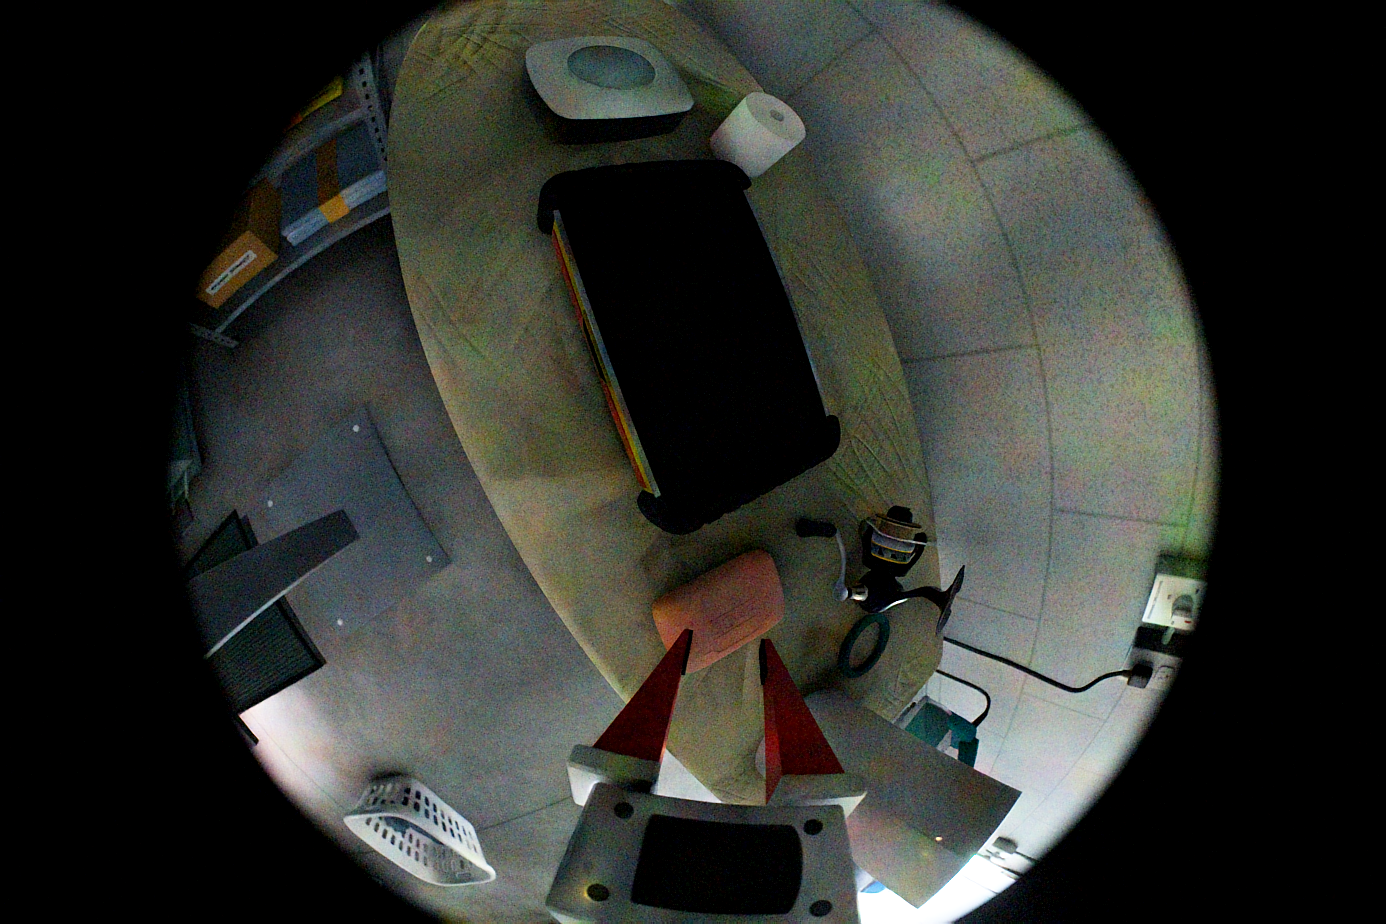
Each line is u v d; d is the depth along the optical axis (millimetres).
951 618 536
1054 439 289
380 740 755
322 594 707
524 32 151
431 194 158
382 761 741
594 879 51
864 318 312
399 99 123
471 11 116
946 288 336
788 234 272
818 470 292
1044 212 188
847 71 246
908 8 123
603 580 223
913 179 289
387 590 816
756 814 79
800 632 297
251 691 471
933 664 429
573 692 1082
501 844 914
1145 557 192
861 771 205
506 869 901
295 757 521
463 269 175
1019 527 368
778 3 214
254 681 493
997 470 376
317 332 682
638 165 178
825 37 224
